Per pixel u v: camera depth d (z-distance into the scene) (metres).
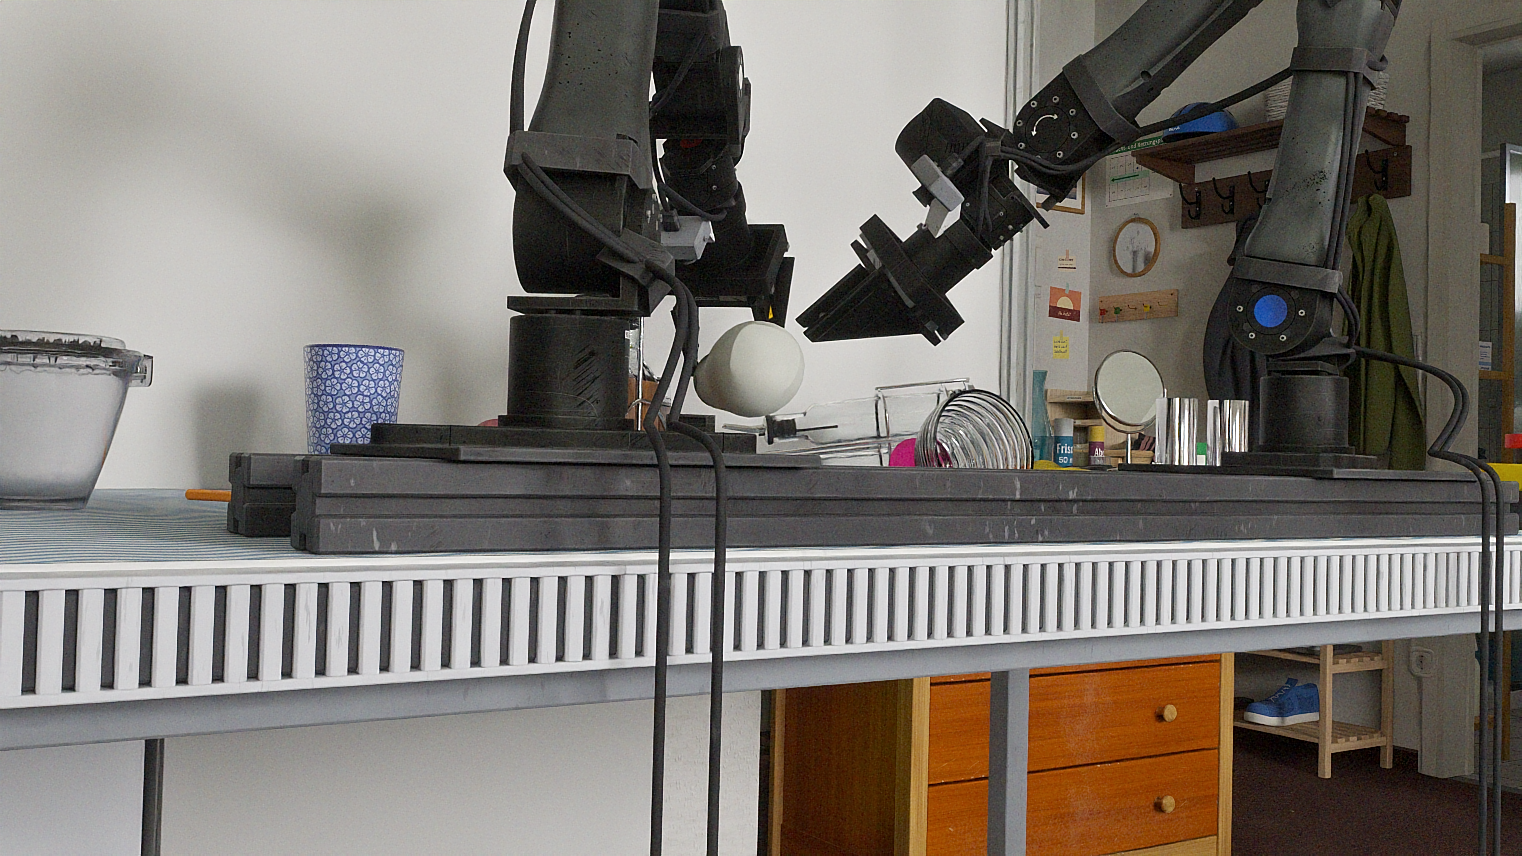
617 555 0.657
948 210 1.165
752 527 0.710
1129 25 1.120
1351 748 3.907
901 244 1.214
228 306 1.356
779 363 1.113
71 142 1.284
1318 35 1.042
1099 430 3.160
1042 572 0.762
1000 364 1.879
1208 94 4.644
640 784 1.676
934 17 1.824
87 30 1.292
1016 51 1.884
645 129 0.778
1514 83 5.866
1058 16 4.985
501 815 1.583
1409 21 4.057
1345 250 4.202
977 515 0.790
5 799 1.313
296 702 0.588
